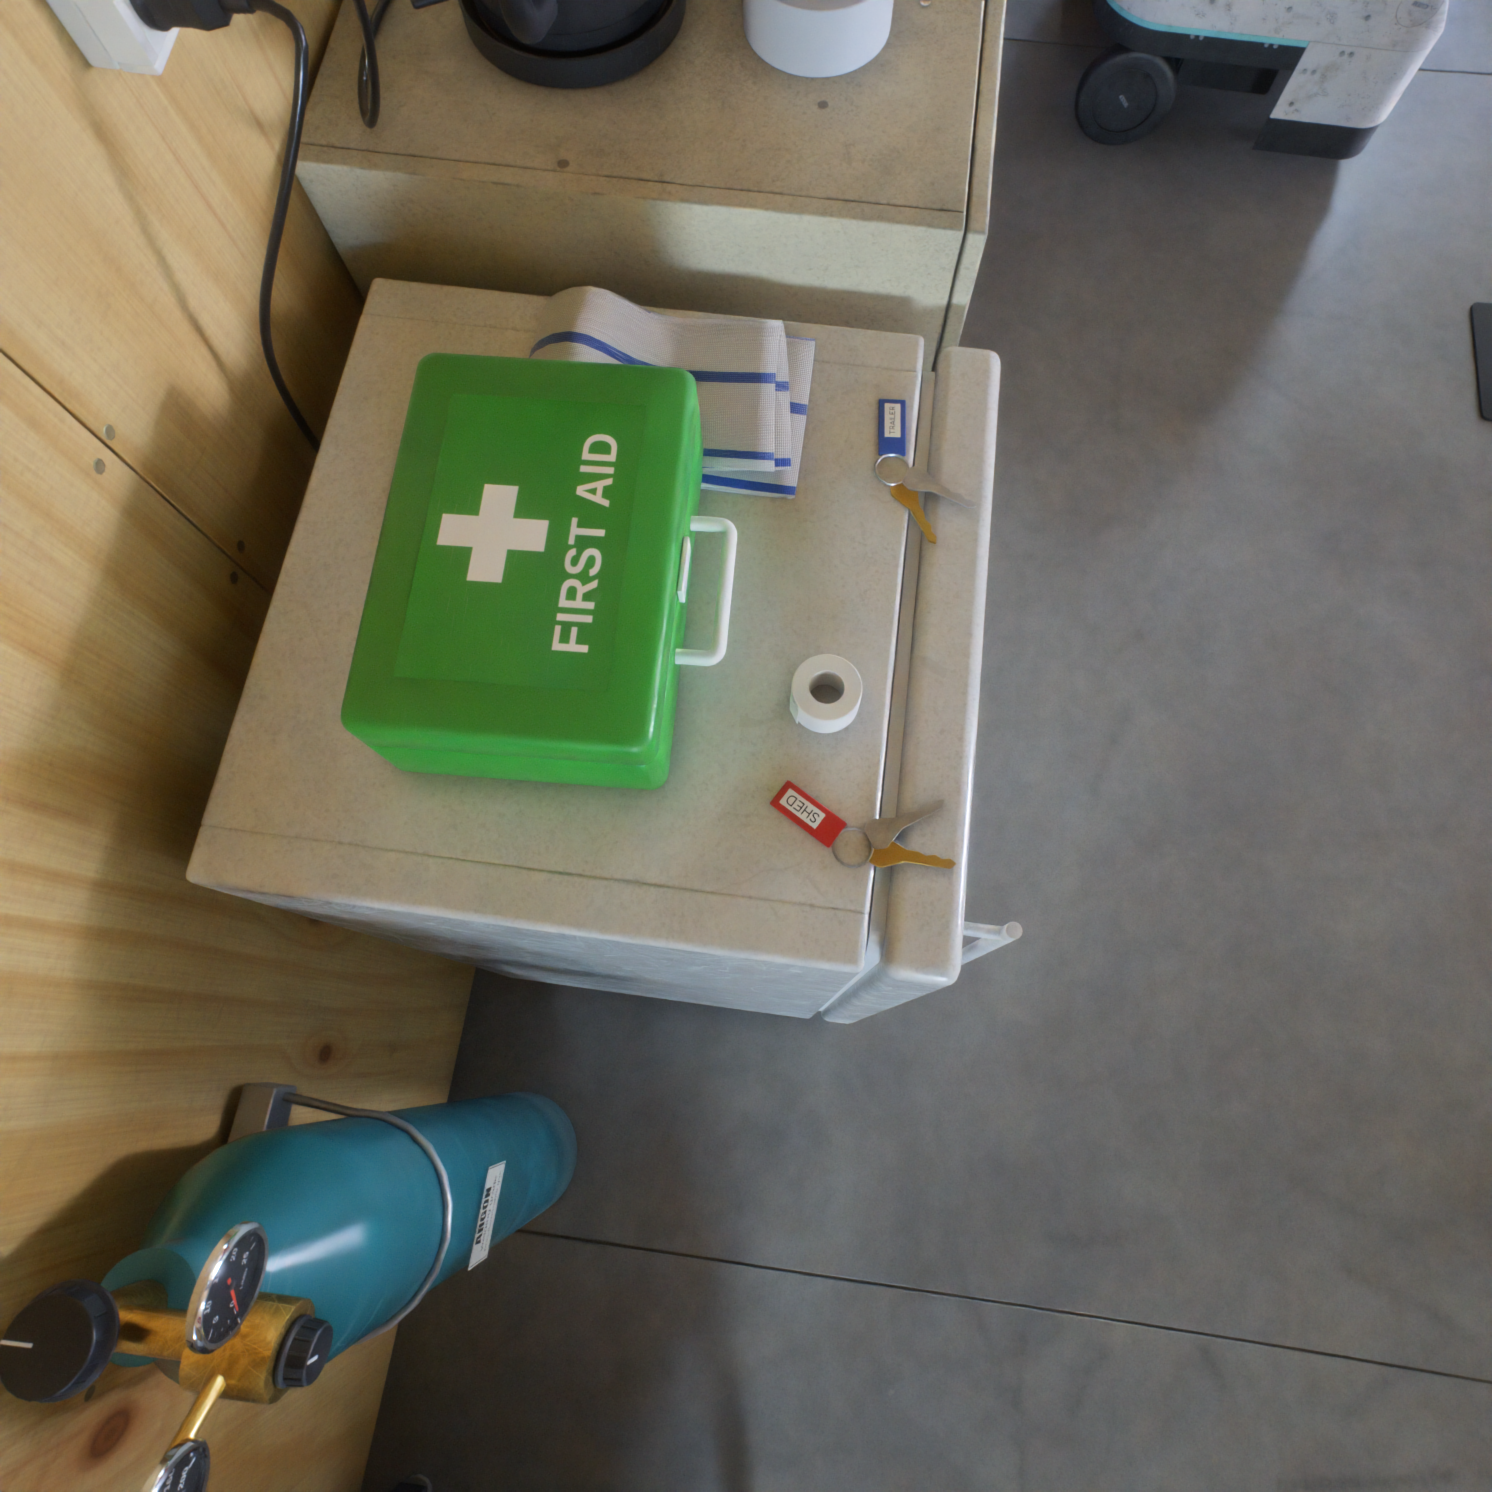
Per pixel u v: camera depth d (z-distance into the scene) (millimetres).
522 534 580
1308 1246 1301
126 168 576
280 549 778
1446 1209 1314
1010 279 1795
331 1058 980
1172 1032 1385
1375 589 1597
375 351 733
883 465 700
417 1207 735
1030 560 1617
